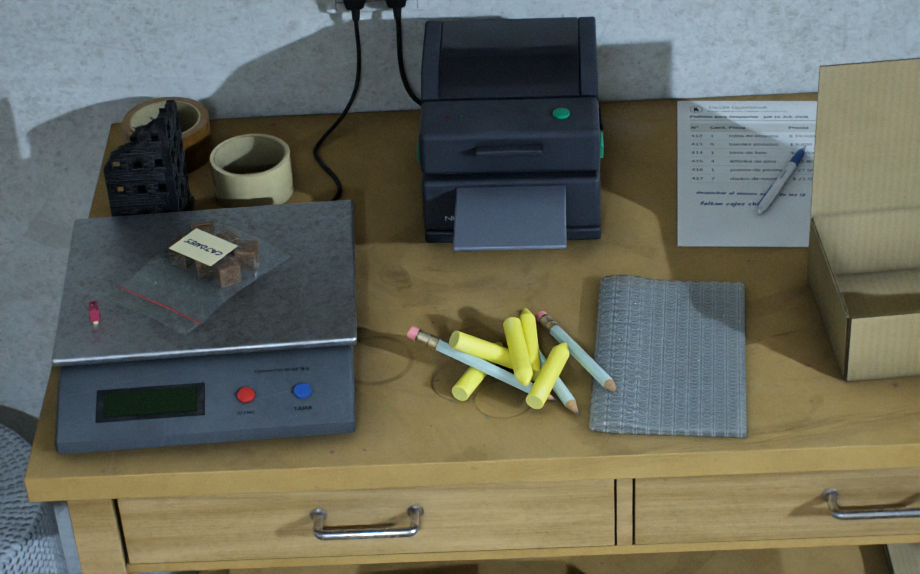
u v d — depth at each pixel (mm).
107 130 2504
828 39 2433
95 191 2368
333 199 2323
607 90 2473
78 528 2050
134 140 2182
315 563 2090
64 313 2083
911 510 2004
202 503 2038
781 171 2330
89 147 2519
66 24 2417
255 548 2074
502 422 2006
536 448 1973
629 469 1969
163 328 2054
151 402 2000
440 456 1971
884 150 2077
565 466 1967
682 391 2031
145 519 2050
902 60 2016
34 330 2687
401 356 2097
